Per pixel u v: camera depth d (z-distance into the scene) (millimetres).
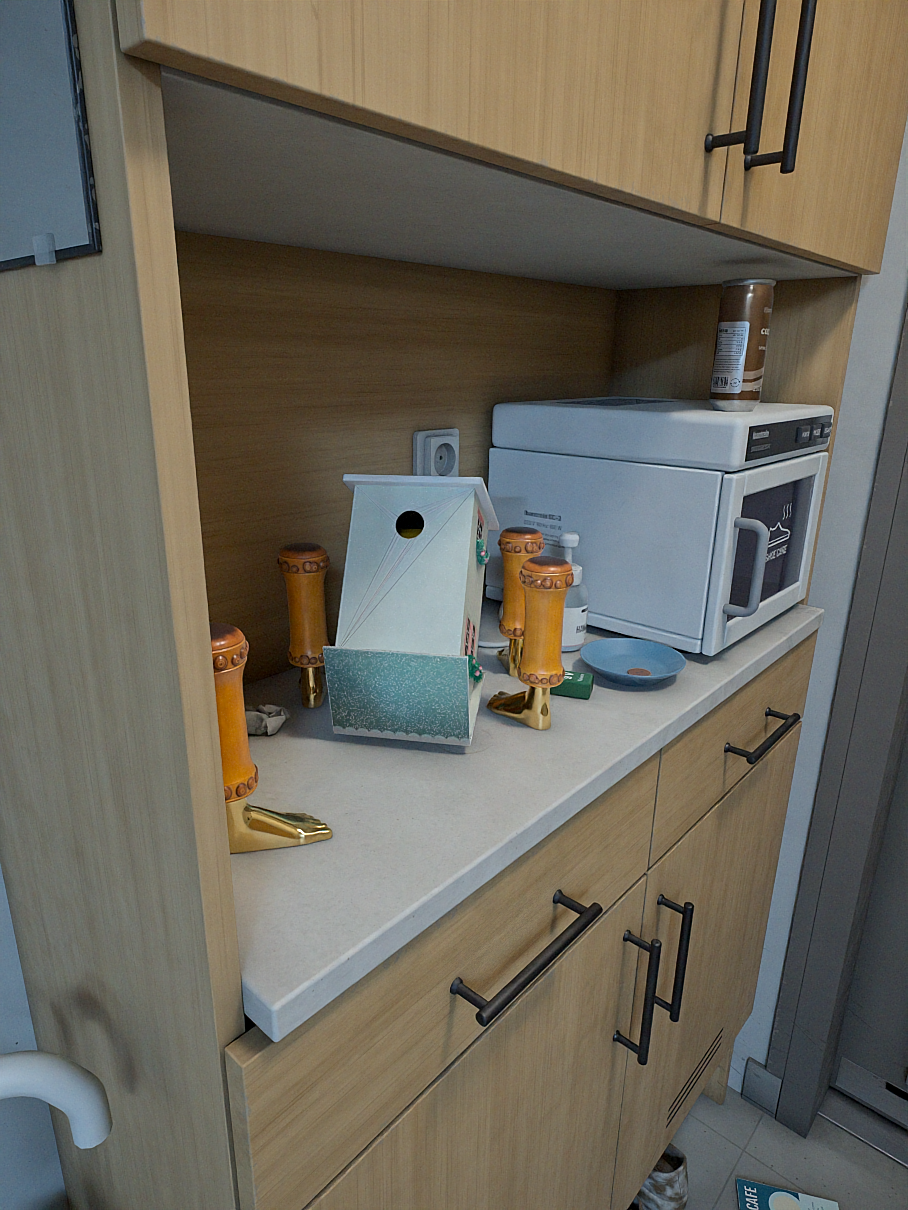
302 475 778
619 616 899
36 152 313
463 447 954
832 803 1128
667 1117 1024
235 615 753
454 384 917
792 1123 1295
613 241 670
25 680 488
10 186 336
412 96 344
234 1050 406
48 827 525
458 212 543
